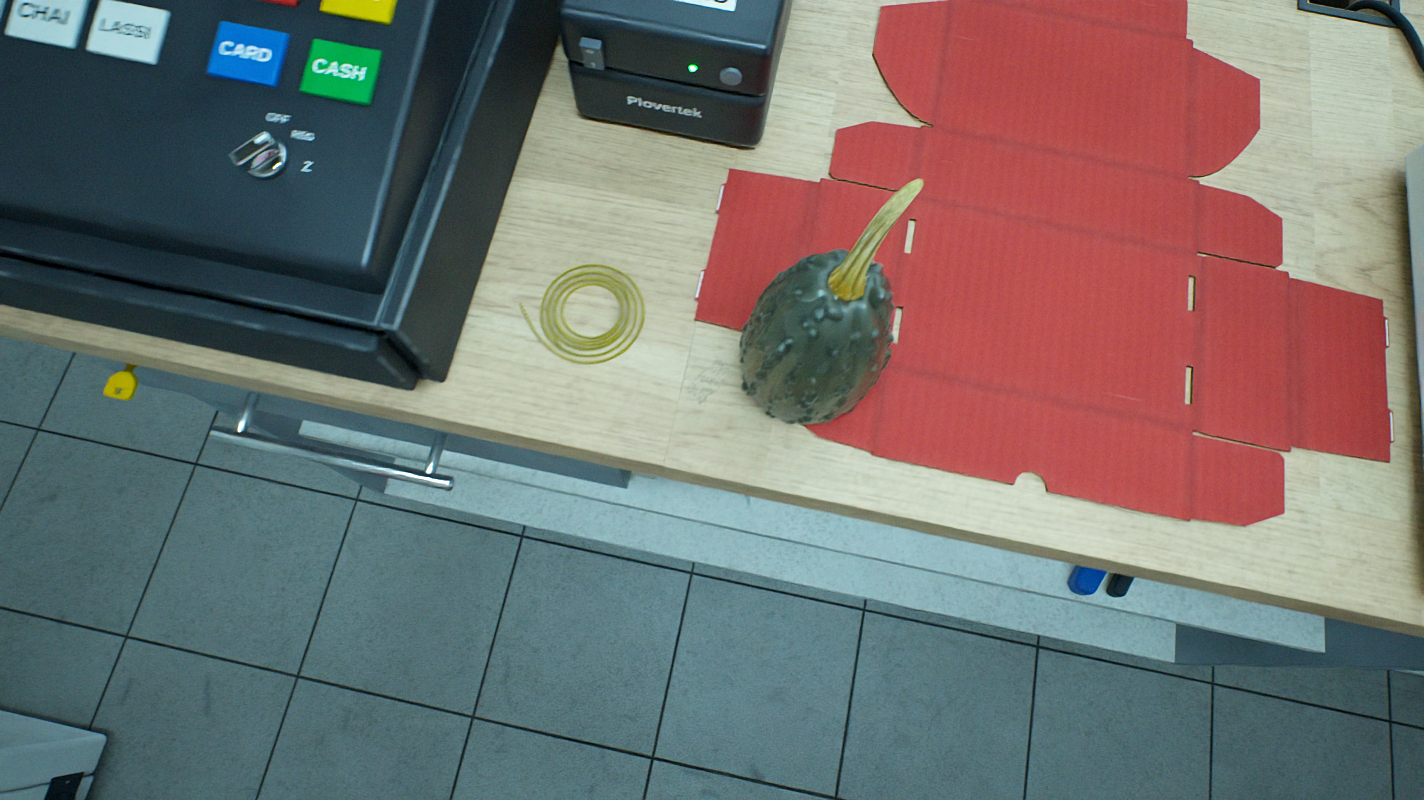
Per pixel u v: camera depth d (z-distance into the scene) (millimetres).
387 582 1374
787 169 598
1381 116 628
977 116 613
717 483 545
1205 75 631
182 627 1343
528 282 565
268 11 436
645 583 1386
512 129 562
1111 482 531
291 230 427
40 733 1180
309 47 434
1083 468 534
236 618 1349
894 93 617
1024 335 561
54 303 499
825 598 1387
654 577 1390
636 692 1334
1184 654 1253
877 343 446
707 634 1364
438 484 636
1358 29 652
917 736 1325
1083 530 524
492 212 557
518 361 548
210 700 1310
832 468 532
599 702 1327
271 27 436
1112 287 573
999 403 545
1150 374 555
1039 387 550
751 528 999
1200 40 644
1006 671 1359
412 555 1389
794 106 614
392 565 1383
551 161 594
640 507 1003
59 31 435
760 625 1371
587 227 579
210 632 1342
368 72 430
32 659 1321
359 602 1363
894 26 636
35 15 435
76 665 1320
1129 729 1337
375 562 1383
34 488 1404
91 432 1436
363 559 1384
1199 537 525
